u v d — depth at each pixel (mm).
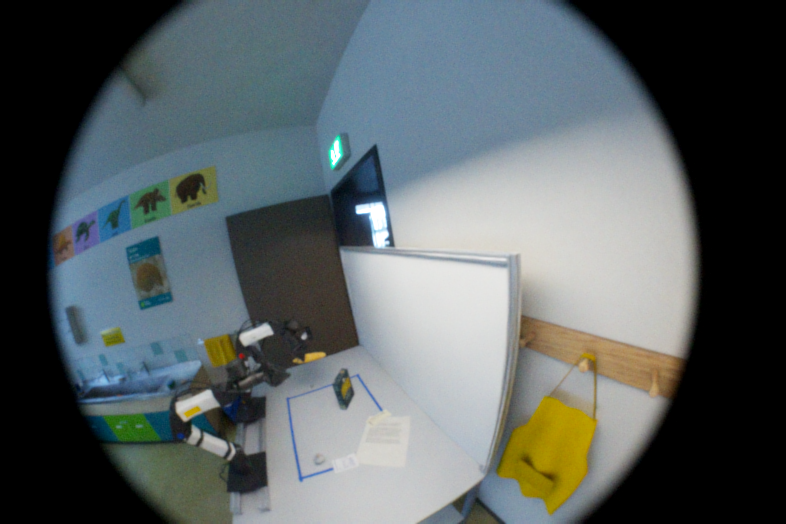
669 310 149
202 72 768
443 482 520
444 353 668
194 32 450
